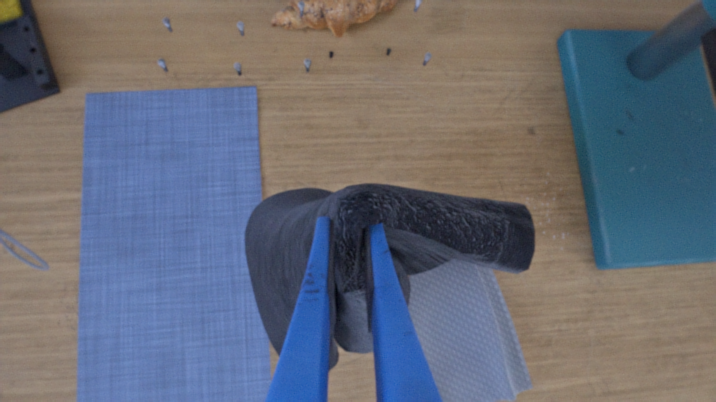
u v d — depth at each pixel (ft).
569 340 1.807
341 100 1.920
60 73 1.816
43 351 1.596
